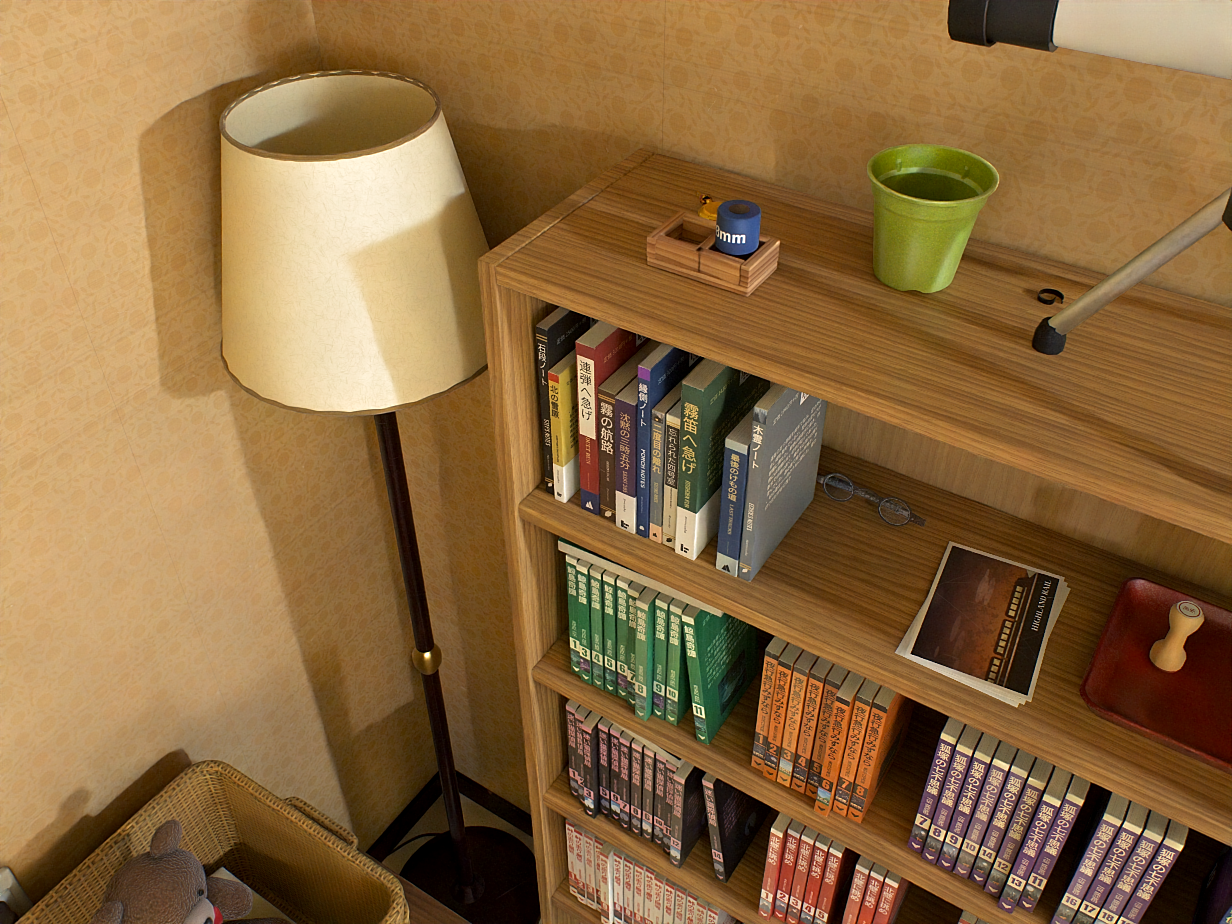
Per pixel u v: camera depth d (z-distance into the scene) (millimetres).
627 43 995
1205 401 732
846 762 1004
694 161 1025
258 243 997
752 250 833
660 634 1058
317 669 1618
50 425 1094
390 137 1152
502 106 1117
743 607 938
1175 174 800
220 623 1405
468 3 1070
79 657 1228
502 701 1807
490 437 1433
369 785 1860
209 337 1227
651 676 1103
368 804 1879
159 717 1370
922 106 876
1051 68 807
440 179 1021
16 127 962
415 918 1460
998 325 803
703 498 945
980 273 860
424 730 1955
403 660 1813
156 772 1401
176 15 1055
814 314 816
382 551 1654
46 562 1147
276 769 1618
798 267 868
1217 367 761
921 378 754
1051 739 833
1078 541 996
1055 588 948
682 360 929
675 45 969
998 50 821
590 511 1027
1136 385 746
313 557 1519
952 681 875
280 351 1039
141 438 1196
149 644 1312
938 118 874
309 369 1038
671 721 1132
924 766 1094
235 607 1419
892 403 733
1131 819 852
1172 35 608
